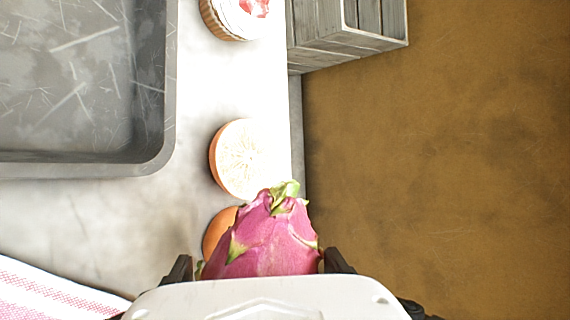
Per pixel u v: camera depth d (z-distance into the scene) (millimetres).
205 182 330
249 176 323
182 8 318
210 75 335
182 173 316
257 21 314
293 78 1582
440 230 1168
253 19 311
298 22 1077
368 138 1361
